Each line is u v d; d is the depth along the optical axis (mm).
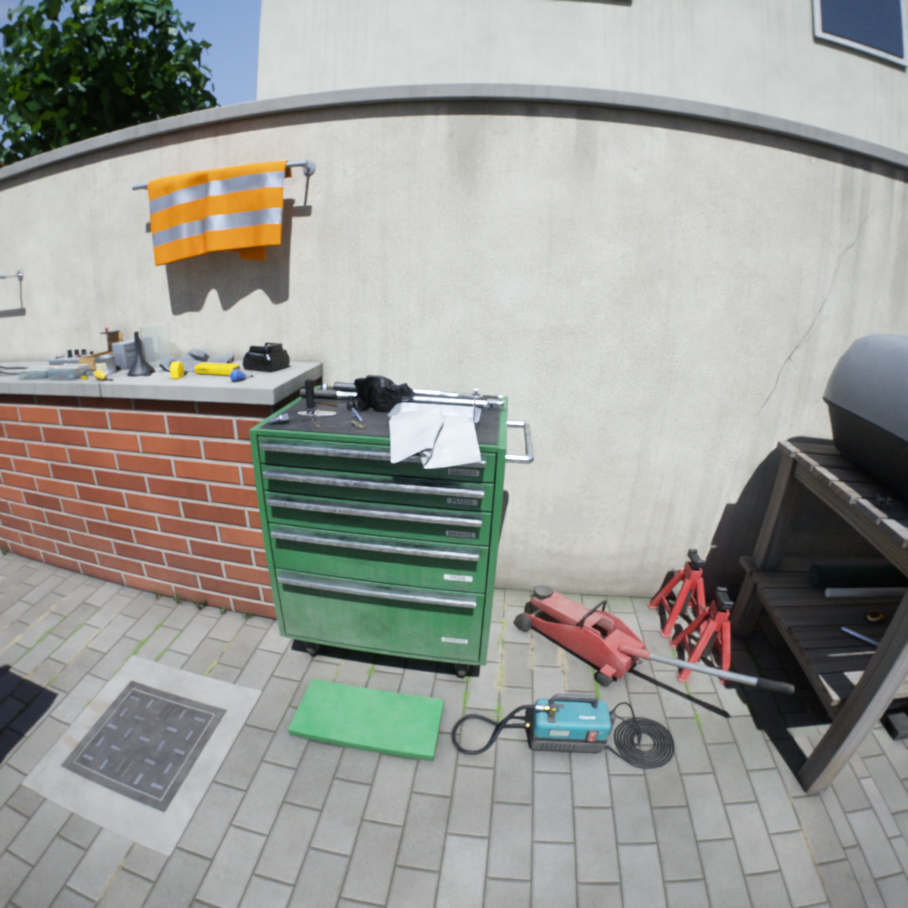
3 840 704
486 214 1397
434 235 1442
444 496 1131
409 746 1144
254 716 1223
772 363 1408
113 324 1703
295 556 1258
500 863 858
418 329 1553
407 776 1079
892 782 862
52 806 830
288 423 1191
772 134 1158
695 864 801
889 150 1059
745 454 1527
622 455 1597
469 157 1342
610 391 1530
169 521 1546
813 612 1190
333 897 770
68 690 1187
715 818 903
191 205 1409
